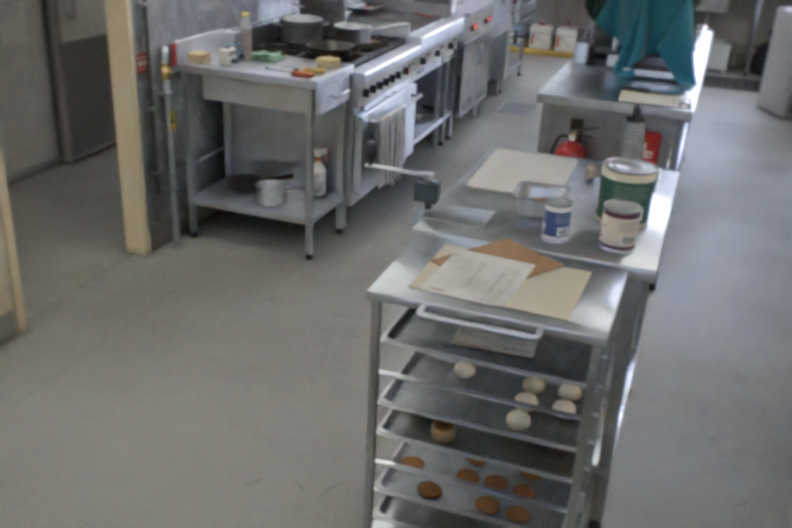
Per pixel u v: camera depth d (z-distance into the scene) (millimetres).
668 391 3510
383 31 5321
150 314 3897
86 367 3476
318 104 4198
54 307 3917
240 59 4466
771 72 7763
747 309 4216
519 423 2251
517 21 7884
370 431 2329
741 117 7620
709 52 9285
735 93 8463
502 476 2518
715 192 5769
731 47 9735
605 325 2047
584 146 4192
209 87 4366
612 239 2433
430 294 2153
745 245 4954
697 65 4932
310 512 2762
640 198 2546
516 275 2266
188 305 3990
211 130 4840
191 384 3397
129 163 4280
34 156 5471
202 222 4899
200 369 3499
